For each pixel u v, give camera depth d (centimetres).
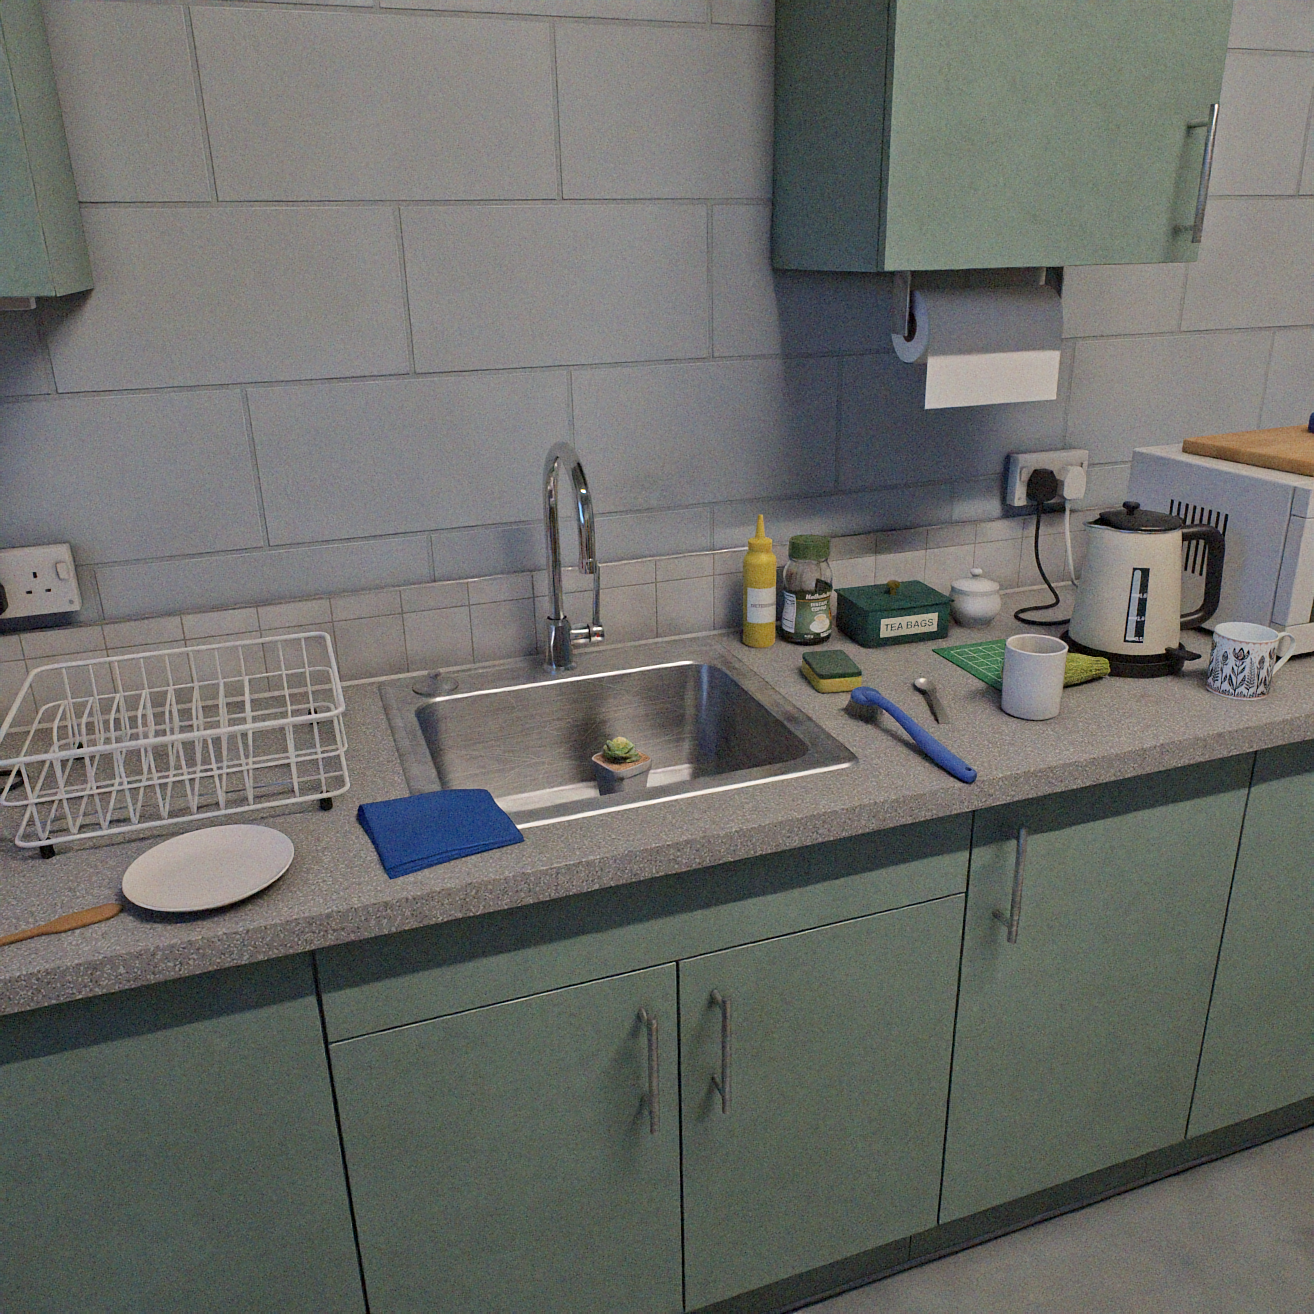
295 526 155.2
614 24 148.4
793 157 155.5
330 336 148.8
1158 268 190.6
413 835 119.8
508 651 171.3
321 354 149.2
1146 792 147.8
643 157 155.3
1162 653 161.0
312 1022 115.8
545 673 166.3
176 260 139.8
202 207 138.9
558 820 124.0
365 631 162.6
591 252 157.0
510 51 145.2
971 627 182.6
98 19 129.2
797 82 151.5
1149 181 146.4
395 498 158.7
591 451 166.5
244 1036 113.6
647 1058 133.0
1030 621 183.8
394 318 150.9
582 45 147.9
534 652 172.9
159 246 138.7
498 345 156.8
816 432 178.3
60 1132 110.1
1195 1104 174.4
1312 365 209.5
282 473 152.4
